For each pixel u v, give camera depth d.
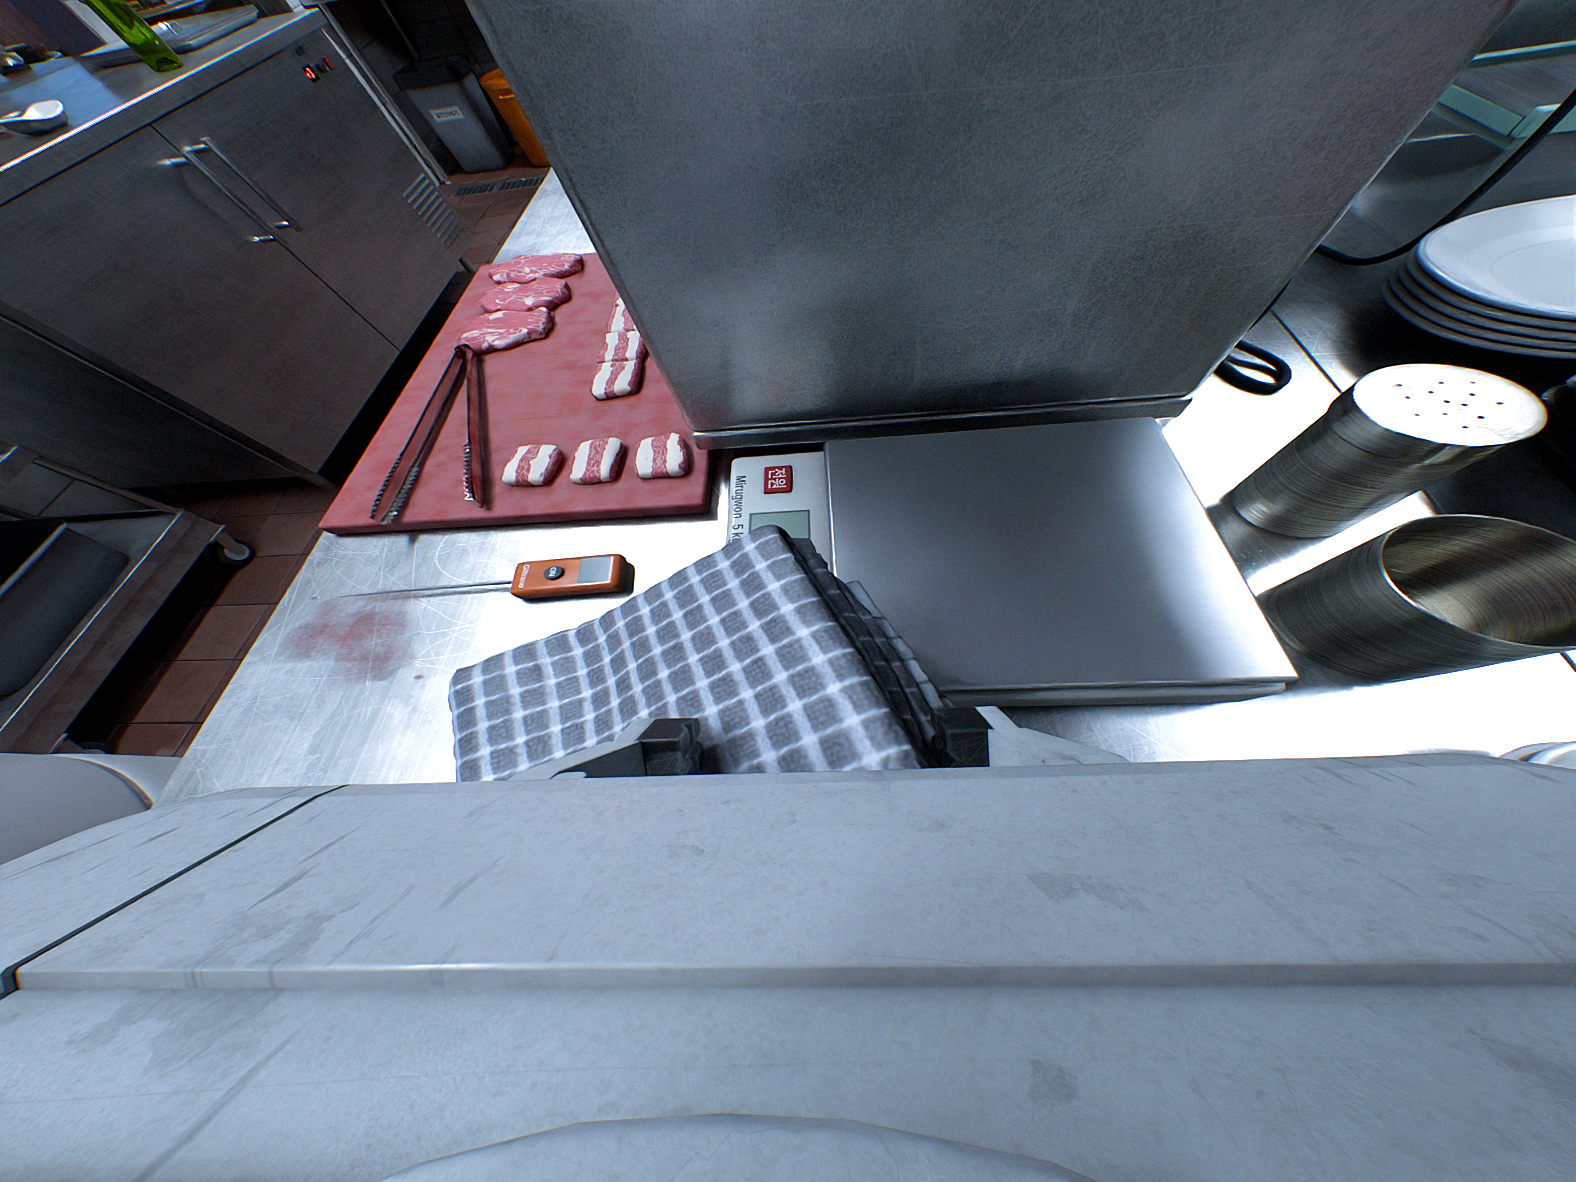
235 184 1.373
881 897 0.051
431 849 0.064
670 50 0.165
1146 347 0.276
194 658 1.377
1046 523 0.264
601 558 0.334
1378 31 0.159
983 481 0.284
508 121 2.816
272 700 0.322
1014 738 0.104
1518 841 0.054
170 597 1.510
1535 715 0.235
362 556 0.380
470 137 2.910
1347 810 0.061
